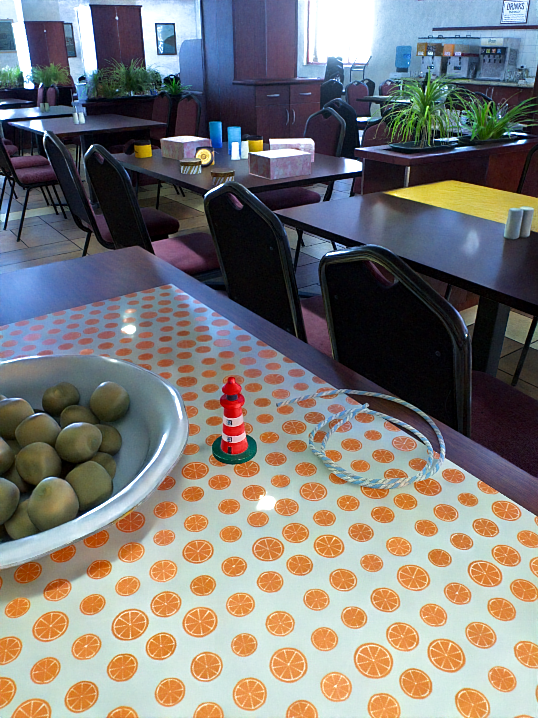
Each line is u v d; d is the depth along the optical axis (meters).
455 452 0.726
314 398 0.837
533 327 2.244
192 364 0.931
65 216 4.786
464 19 8.802
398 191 2.208
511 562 0.563
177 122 5.058
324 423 0.774
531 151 2.481
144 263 1.388
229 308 1.139
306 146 2.779
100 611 0.518
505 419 1.311
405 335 0.986
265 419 0.791
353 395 0.849
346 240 1.669
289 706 0.439
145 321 1.081
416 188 2.257
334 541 0.592
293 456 0.718
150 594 0.535
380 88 7.359
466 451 0.727
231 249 1.629
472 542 0.587
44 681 0.457
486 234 1.689
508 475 0.684
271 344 0.998
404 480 0.659
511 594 0.529
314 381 0.880
